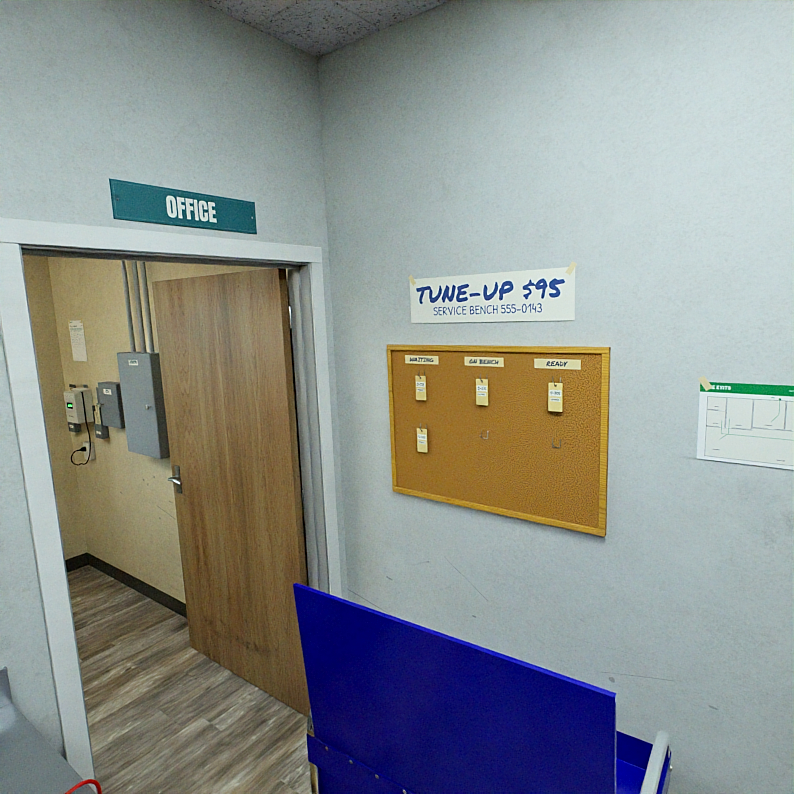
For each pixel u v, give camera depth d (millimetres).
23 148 1367
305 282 2172
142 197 1609
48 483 1451
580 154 1588
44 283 3835
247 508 2557
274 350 2277
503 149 1726
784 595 1442
